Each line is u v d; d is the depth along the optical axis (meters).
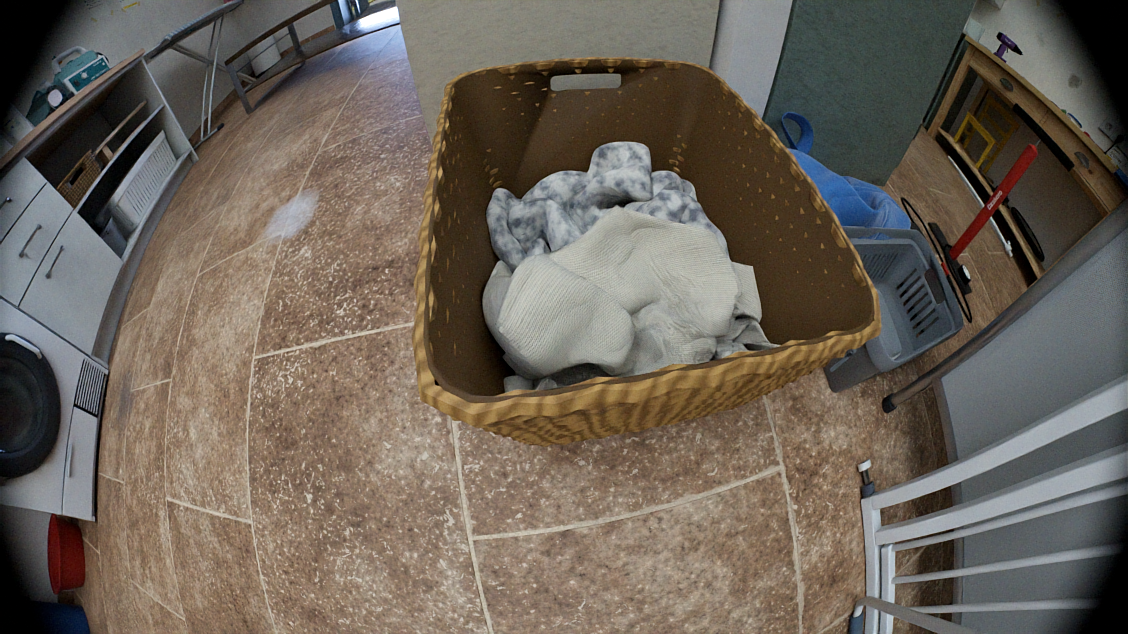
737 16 0.355
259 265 0.613
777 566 0.368
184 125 1.100
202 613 0.257
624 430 0.419
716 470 0.437
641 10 0.388
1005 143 0.557
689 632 0.339
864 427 0.441
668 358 0.386
